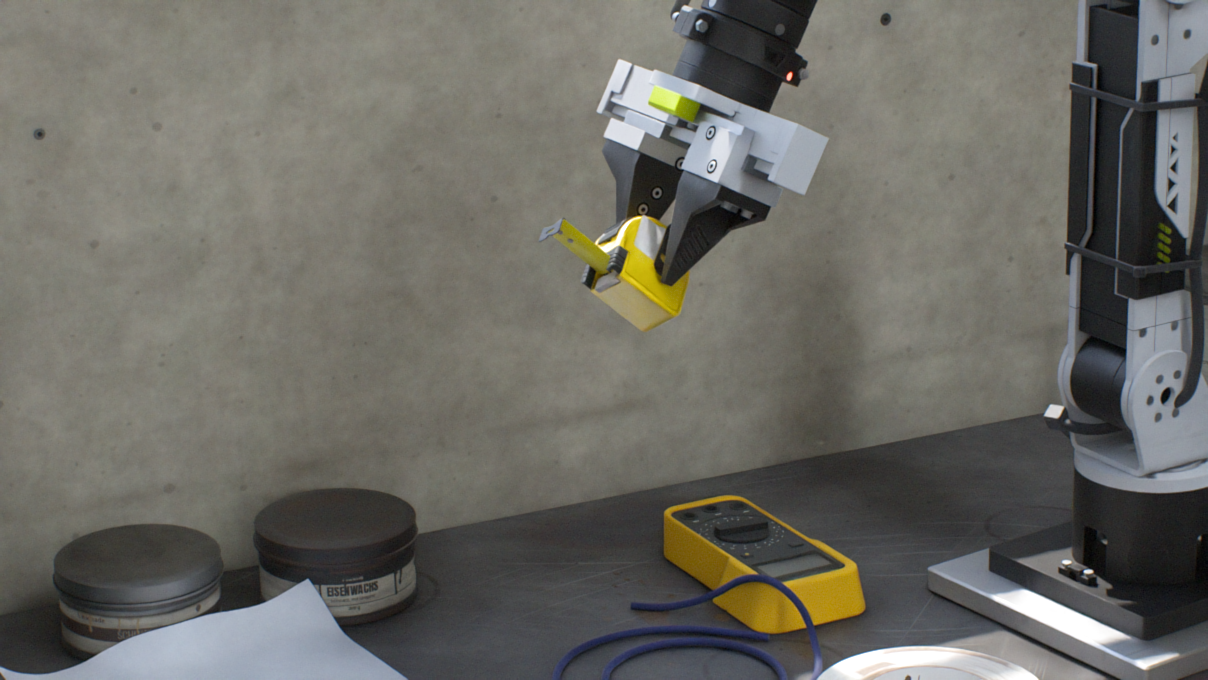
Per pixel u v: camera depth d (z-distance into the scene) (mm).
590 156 2054
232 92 1929
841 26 2112
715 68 1626
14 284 1901
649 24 2046
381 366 2029
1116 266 1822
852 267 2171
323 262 1989
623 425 2124
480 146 2016
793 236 2142
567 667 1853
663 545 2034
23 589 1961
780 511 2088
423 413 2053
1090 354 1866
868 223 2167
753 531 1971
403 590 1936
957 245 2206
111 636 1858
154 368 1958
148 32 1894
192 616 1870
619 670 1848
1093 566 1905
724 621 1914
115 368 1946
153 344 1953
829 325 2176
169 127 1917
